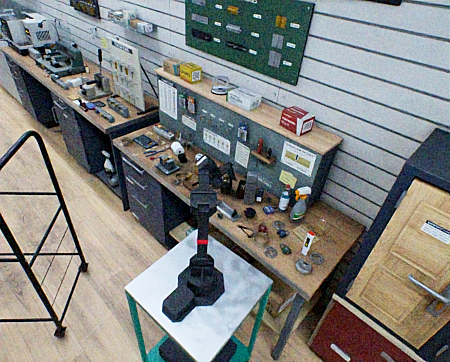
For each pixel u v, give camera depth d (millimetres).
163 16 2167
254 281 1339
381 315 1358
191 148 2142
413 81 1236
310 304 1939
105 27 2805
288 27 1507
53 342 1897
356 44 1332
